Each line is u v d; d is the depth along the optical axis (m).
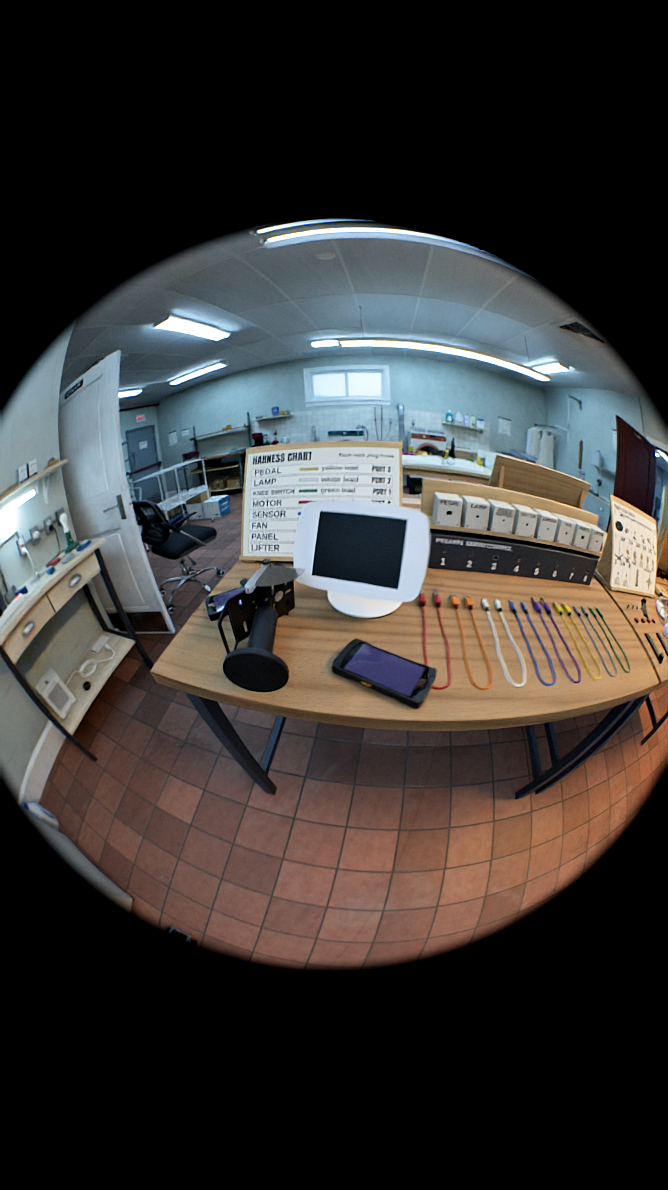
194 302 0.975
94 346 0.791
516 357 2.054
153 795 0.832
